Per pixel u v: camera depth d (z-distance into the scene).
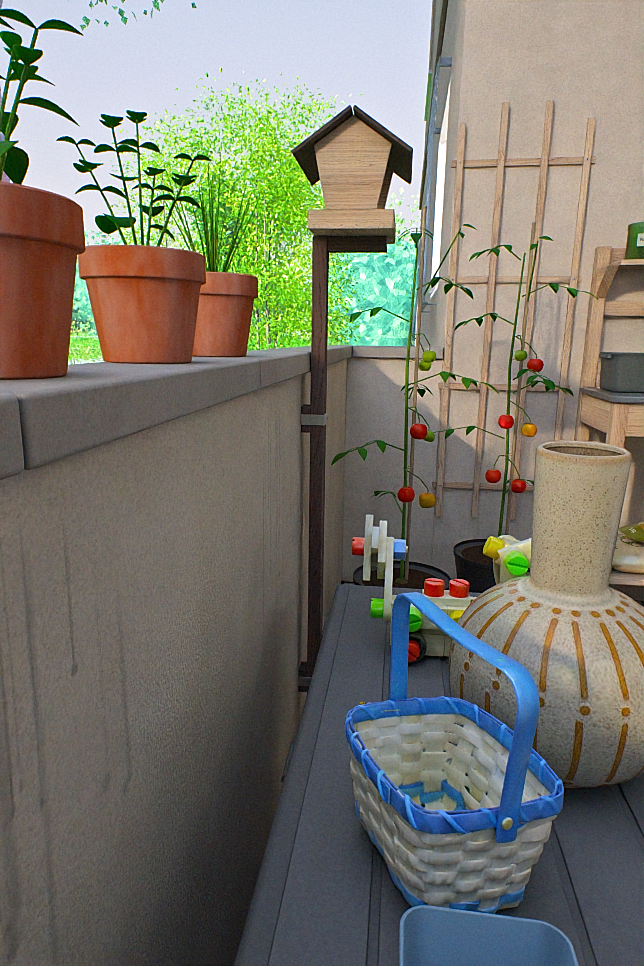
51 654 0.443
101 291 0.712
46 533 0.429
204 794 0.832
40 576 0.424
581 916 0.576
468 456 2.647
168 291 0.715
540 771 0.583
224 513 0.864
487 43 2.327
